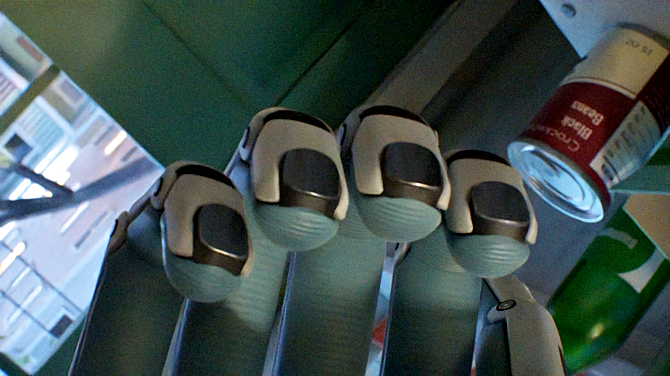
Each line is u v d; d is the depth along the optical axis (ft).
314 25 4.977
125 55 4.560
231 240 0.399
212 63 4.790
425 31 5.269
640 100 1.763
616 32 1.844
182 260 0.397
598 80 1.787
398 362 0.538
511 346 0.531
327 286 0.536
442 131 5.274
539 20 5.422
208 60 4.779
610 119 1.750
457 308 0.539
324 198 0.399
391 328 0.550
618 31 1.842
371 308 0.548
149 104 4.649
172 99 4.695
